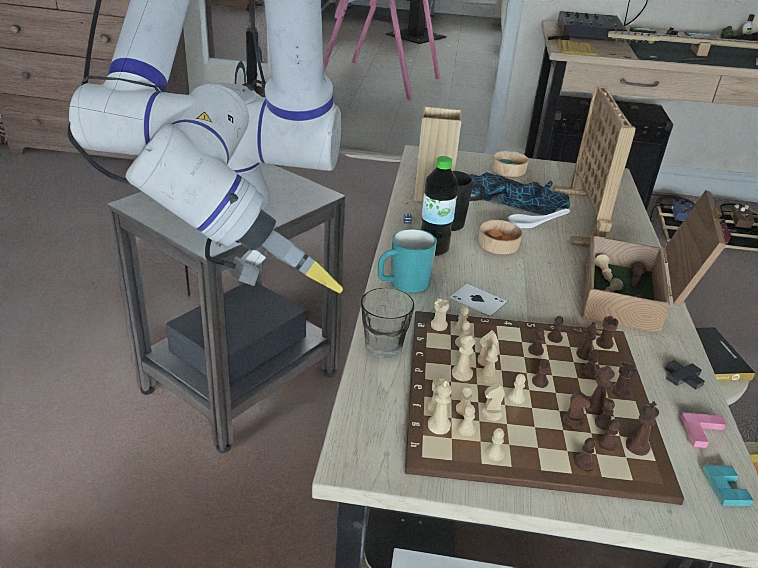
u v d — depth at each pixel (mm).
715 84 2725
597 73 2759
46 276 2599
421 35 5919
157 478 1847
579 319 1266
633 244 1390
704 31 3163
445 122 1524
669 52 2796
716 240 1148
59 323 2369
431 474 933
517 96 3422
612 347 1180
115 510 1757
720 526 901
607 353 1166
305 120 1593
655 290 1333
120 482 1829
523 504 908
